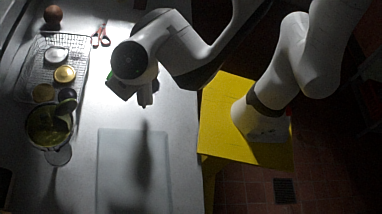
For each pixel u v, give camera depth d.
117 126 0.769
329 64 0.536
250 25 0.431
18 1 0.273
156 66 0.581
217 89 0.922
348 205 1.997
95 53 0.873
